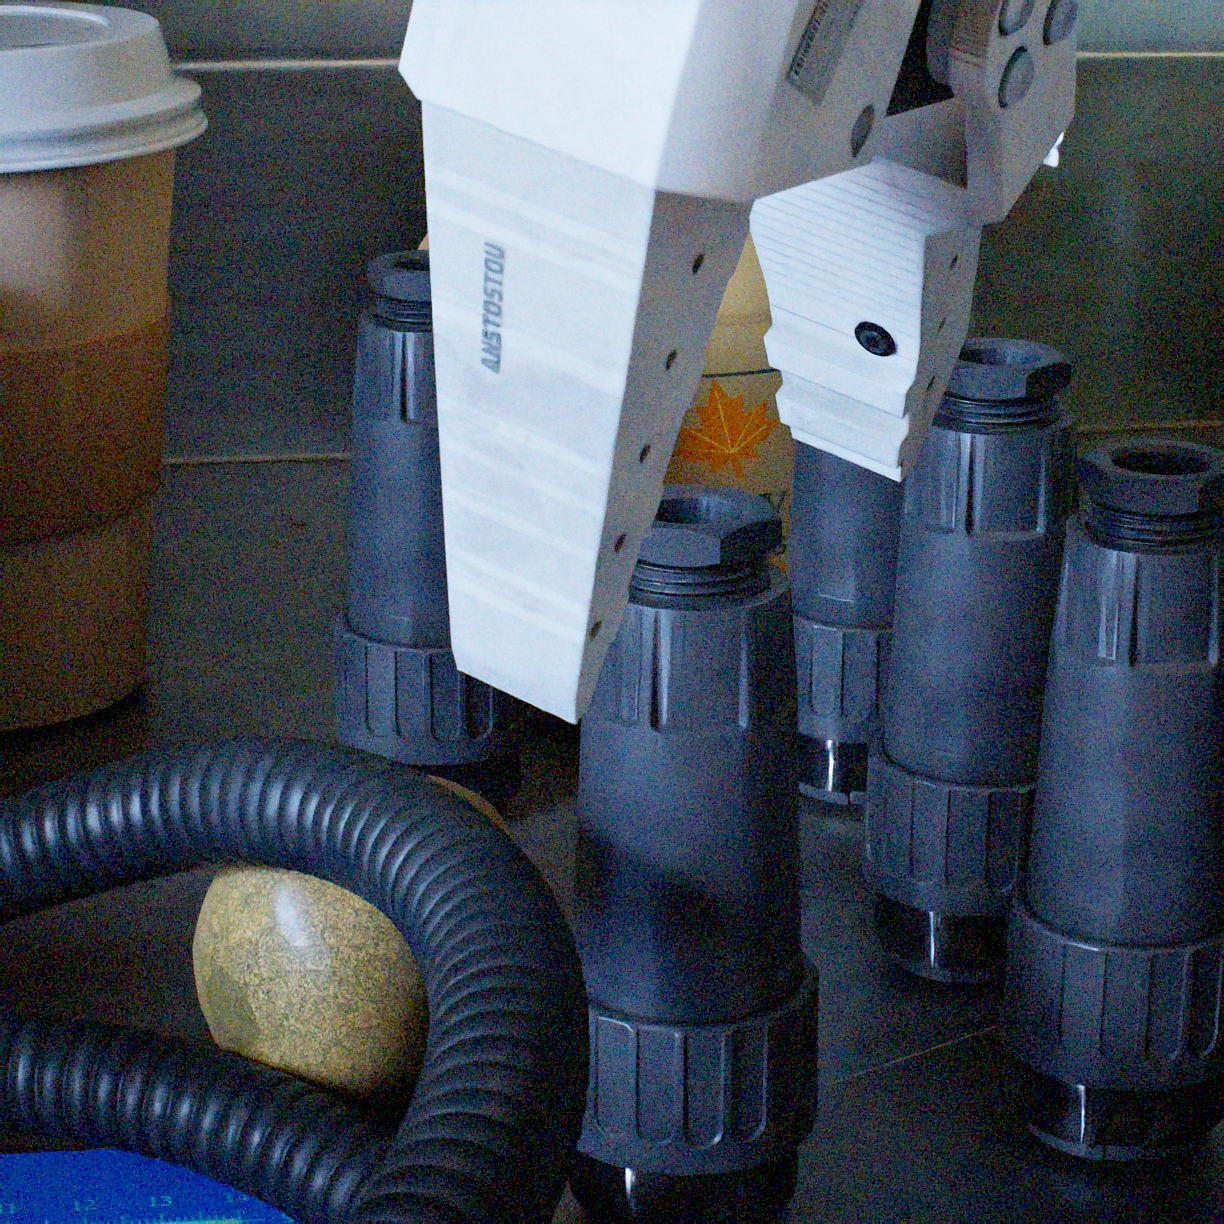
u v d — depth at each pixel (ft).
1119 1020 1.248
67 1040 1.248
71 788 1.280
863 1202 1.253
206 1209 1.210
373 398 1.602
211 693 1.848
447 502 0.929
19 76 1.661
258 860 1.208
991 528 1.409
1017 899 1.292
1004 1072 1.375
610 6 0.819
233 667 1.896
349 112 2.315
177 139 1.734
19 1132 1.258
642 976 1.173
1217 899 1.255
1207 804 1.243
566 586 0.918
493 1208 0.857
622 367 0.862
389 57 2.319
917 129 1.023
